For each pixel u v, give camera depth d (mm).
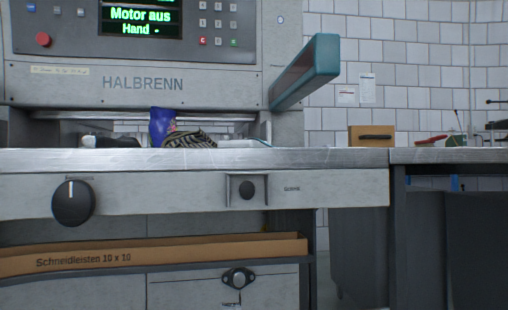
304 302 1202
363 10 3599
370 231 1740
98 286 1083
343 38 3554
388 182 672
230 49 1200
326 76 704
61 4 1106
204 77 1186
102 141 745
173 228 1131
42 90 1092
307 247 673
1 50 1078
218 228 1157
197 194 605
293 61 866
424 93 3694
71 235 1074
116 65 1135
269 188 604
